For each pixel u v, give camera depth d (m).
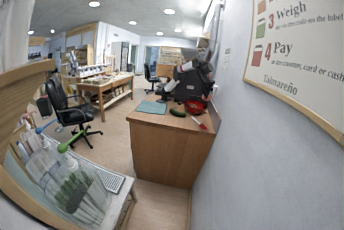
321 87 0.097
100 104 1.953
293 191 0.121
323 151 0.081
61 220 0.124
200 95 1.180
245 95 0.478
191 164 0.979
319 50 0.083
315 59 0.102
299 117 0.168
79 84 1.810
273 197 0.172
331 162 0.053
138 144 0.965
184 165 0.996
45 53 3.591
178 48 7.117
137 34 6.415
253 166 0.315
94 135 1.733
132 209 0.856
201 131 0.820
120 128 2.057
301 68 0.152
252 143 0.361
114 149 1.566
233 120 0.574
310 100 0.130
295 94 0.180
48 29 2.120
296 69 0.170
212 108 1.017
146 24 4.127
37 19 1.020
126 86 3.014
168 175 1.098
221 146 0.666
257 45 0.358
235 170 0.426
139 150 0.996
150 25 4.277
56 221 0.105
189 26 3.894
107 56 2.570
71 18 2.094
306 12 0.074
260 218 0.172
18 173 0.145
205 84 0.769
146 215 0.826
